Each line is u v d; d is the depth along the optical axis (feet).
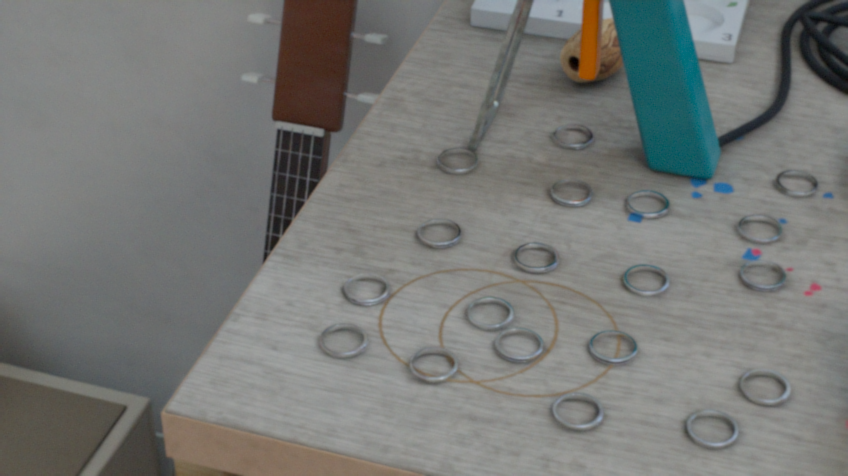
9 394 4.797
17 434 4.654
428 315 2.081
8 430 4.668
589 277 2.149
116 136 4.402
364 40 3.948
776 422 1.915
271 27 4.017
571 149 2.411
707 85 2.569
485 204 2.290
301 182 3.872
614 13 2.226
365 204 2.289
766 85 2.570
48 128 4.468
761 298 2.113
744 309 2.094
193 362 4.831
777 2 2.807
